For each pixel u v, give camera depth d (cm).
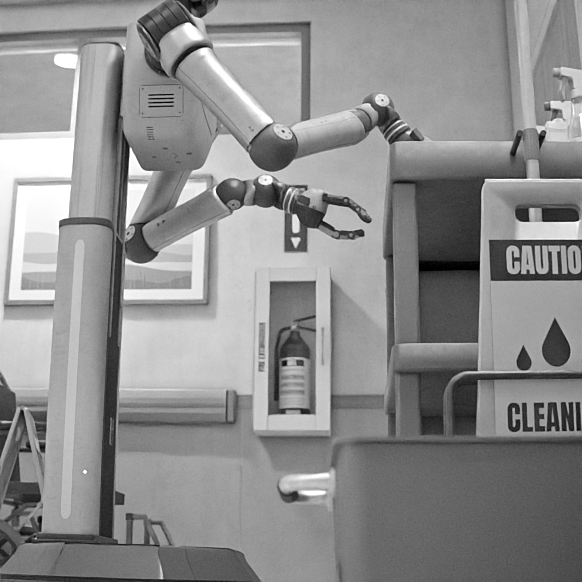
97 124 237.1
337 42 487.7
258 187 247.3
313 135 224.7
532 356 167.2
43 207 472.9
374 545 93.1
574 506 93.5
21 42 500.5
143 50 235.7
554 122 203.3
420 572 92.5
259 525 433.0
